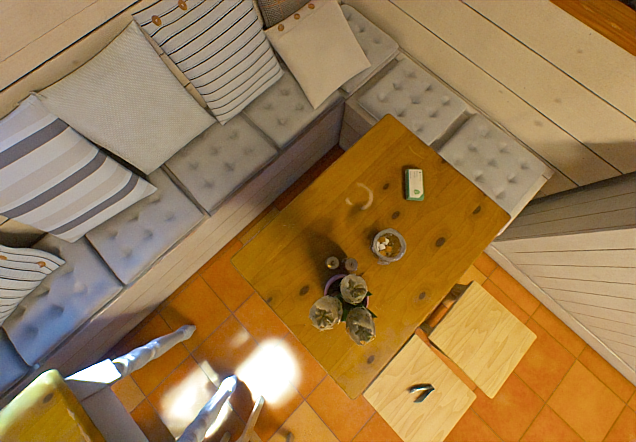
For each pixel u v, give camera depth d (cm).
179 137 91.9
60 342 87.0
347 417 123.2
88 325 91.3
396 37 115.8
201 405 124.6
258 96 105.9
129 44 67.2
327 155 155.8
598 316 110.2
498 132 101.3
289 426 122.4
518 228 120.6
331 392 125.8
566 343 130.6
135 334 132.4
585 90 78.5
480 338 90.2
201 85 87.7
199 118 94.2
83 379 69.2
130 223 93.0
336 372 60.3
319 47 93.1
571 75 78.4
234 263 66.4
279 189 140.7
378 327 62.6
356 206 69.9
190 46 77.1
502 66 91.2
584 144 89.5
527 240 109.2
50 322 85.1
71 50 64.6
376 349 61.5
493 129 101.8
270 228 68.5
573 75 78.0
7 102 63.0
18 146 63.1
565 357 129.0
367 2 114.0
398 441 120.8
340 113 123.5
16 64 59.3
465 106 105.9
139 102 74.8
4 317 83.8
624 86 71.3
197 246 114.7
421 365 88.3
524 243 112.1
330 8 92.7
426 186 71.2
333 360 60.9
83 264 90.0
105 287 88.5
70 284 87.9
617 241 78.3
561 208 106.1
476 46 92.9
